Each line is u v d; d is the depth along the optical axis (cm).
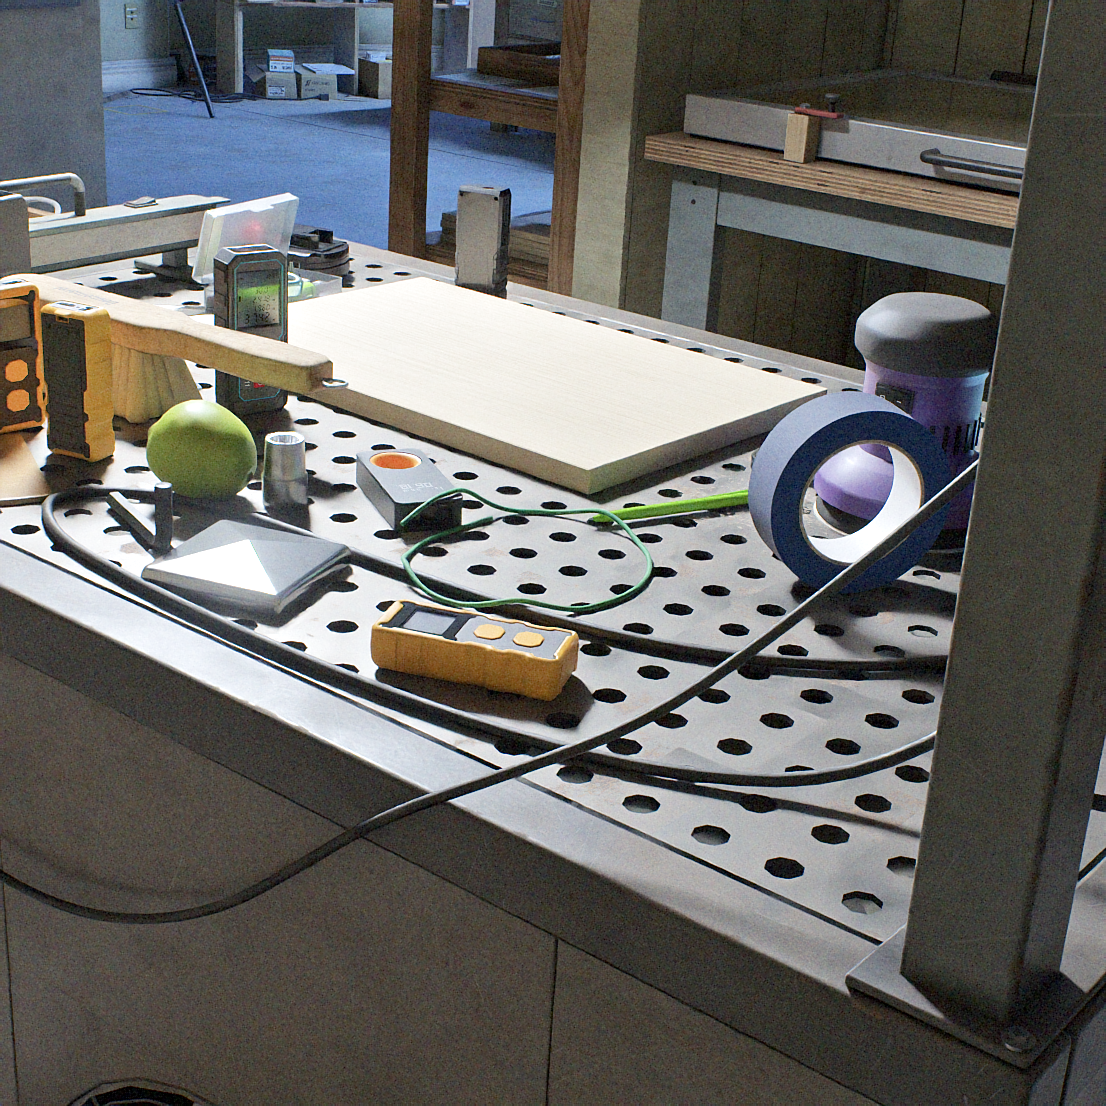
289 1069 98.6
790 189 272.7
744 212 279.0
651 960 78.1
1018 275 61.0
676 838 82.1
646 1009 79.6
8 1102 120.8
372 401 135.5
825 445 105.3
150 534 110.1
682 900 77.3
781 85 295.5
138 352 131.2
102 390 122.3
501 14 778.7
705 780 86.4
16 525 112.6
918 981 71.6
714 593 170.8
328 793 89.4
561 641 95.5
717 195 281.0
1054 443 61.8
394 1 317.9
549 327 156.6
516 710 93.0
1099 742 68.3
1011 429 62.7
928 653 102.5
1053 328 60.7
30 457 123.0
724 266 319.8
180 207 167.9
